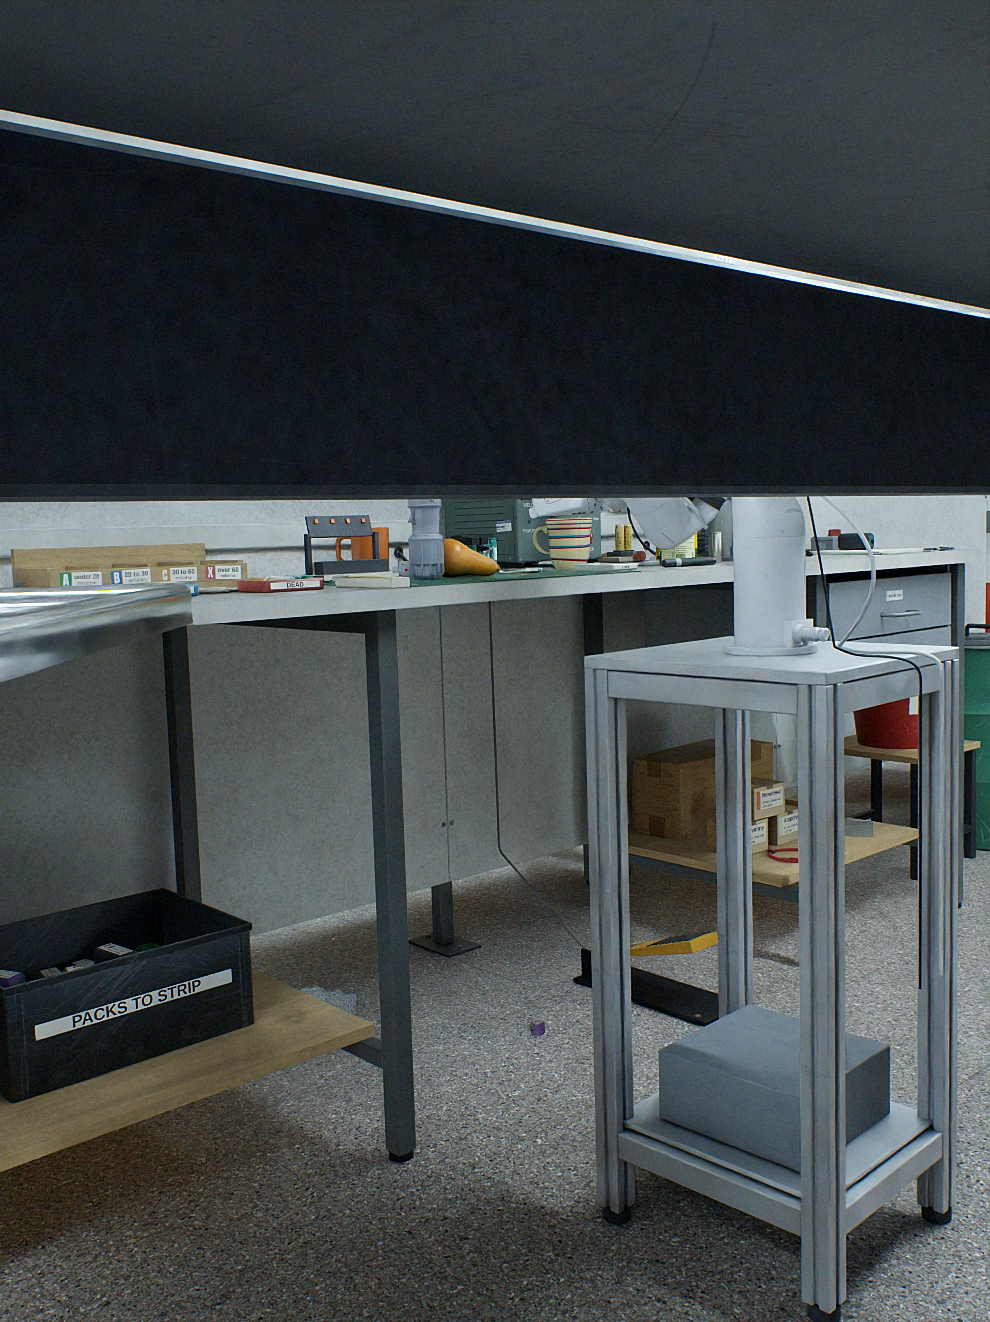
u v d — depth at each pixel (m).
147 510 2.349
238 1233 1.770
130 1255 1.724
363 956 2.918
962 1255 1.664
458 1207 1.821
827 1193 1.503
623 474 0.301
